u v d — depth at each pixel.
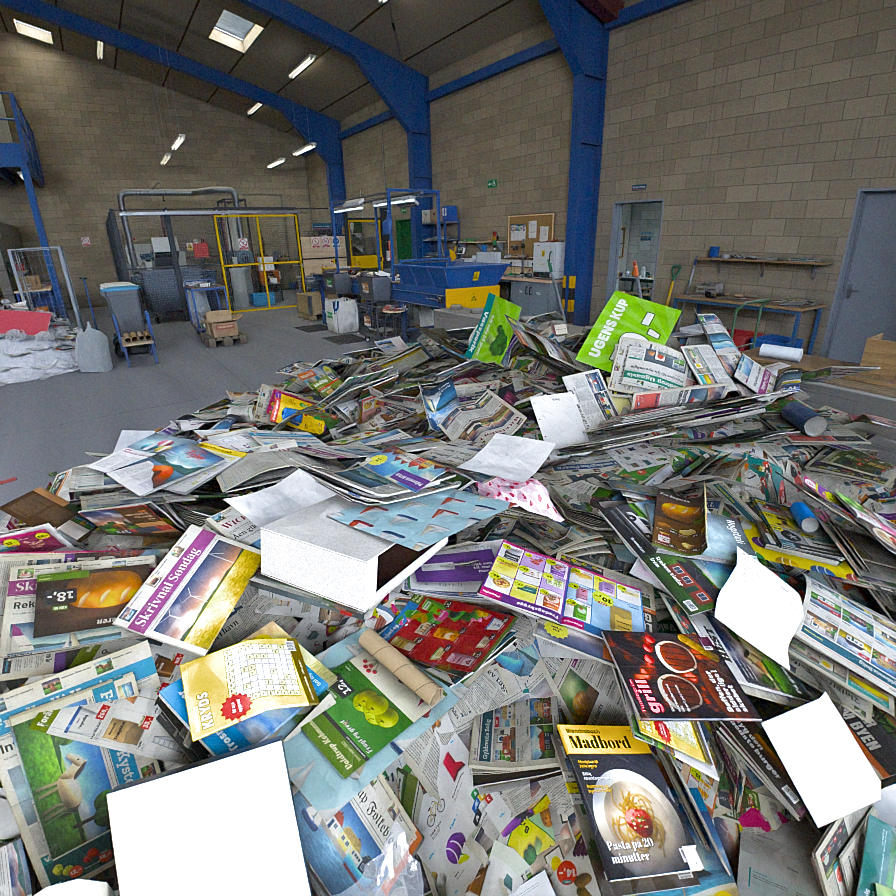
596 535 1.508
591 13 6.659
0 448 4.097
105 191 13.803
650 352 2.250
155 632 0.975
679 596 1.261
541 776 0.991
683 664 1.053
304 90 12.364
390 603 1.284
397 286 7.422
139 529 1.261
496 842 0.958
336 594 1.039
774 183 5.655
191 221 15.329
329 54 10.223
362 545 1.058
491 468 1.443
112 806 0.717
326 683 1.029
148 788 0.738
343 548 1.036
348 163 14.226
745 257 6.142
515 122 8.704
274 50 10.471
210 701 0.900
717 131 6.020
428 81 10.362
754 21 5.352
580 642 1.078
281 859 0.757
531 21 7.762
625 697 1.010
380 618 1.246
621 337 2.314
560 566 1.344
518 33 8.136
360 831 0.901
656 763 1.001
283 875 0.751
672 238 6.880
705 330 2.669
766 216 5.820
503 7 7.554
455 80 9.526
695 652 1.090
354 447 1.906
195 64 11.715
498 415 1.936
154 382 6.026
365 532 1.125
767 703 1.184
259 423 2.563
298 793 0.853
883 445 2.482
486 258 7.212
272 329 9.541
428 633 1.197
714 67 5.841
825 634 1.226
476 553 1.394
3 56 11.592
